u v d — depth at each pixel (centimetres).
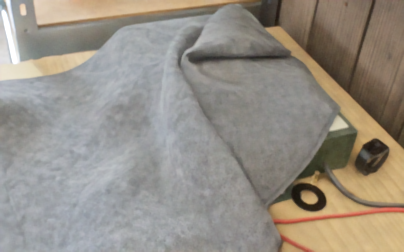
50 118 66.4
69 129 65.3
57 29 80.8
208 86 59.9
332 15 80.7
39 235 52.6
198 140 54.1
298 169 57.7
